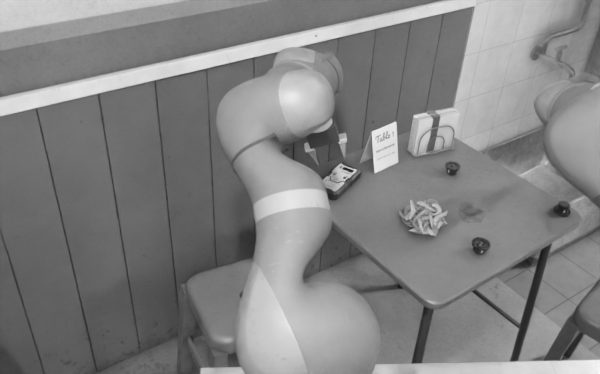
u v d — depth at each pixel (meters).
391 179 1.825
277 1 1.760
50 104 1.512
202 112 1.792
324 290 1.036
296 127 1.139
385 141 1.838
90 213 1.747
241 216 2.101
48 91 1.492
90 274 1.857
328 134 1.647
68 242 1.754
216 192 1.981
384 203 1.730
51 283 1.792
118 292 1.957
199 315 1.731
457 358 2.213
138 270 1.958
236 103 1.150
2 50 1.403
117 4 1.502
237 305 1.761
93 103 1.583
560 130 1.162
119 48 1.560
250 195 1.124
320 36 1.890
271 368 0.981
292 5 1.796
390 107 2.259
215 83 1.767
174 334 2.210
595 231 2.835
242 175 1.132
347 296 1.039
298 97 1.122
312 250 1.066
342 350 0.991
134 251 1.910
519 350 2.051
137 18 1.548
